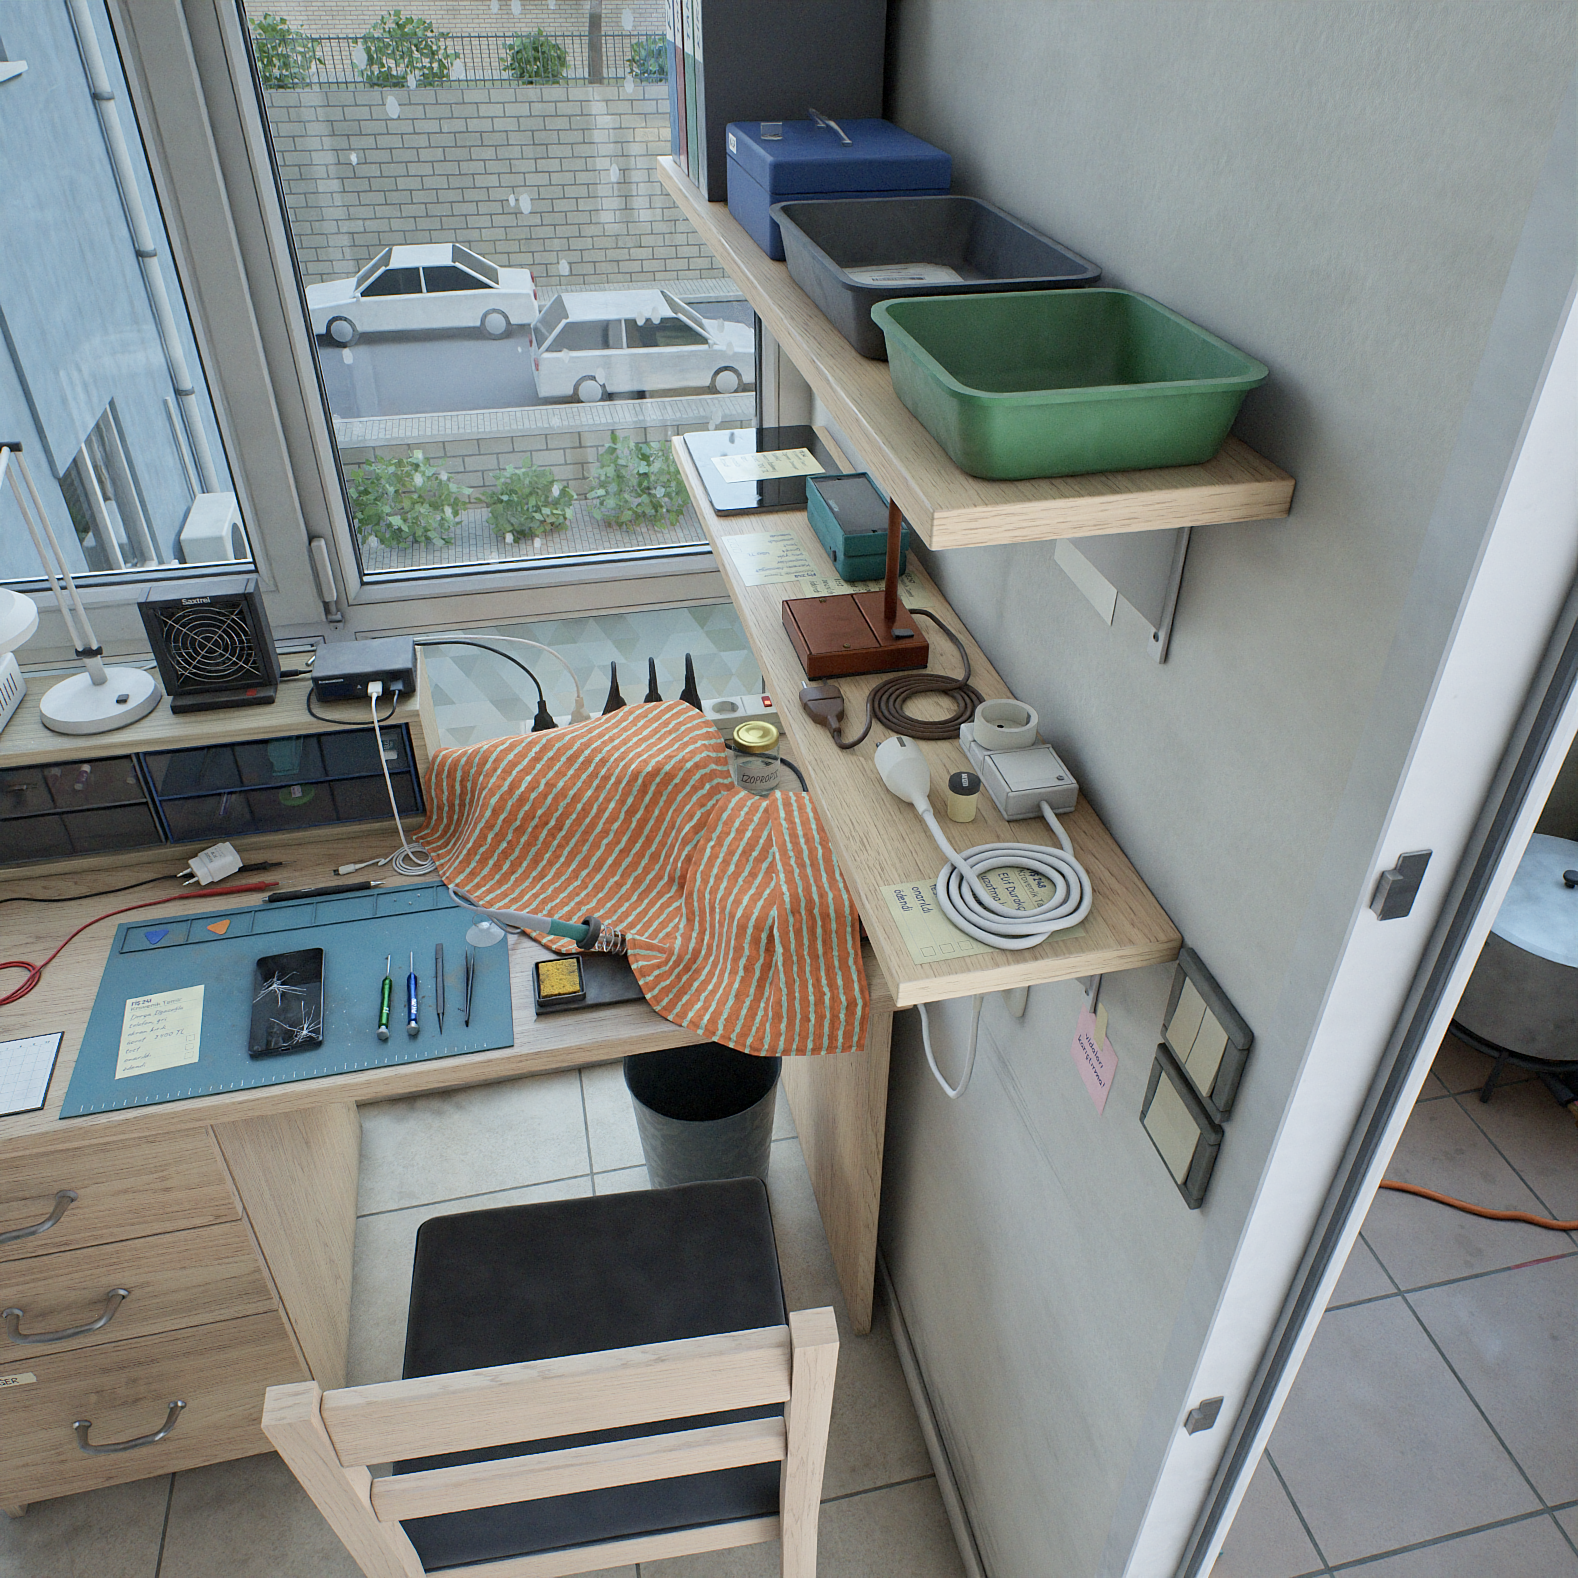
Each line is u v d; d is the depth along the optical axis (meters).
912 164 0.999
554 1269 1.481
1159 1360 0.970
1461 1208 2.081
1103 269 0.837
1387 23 0.552
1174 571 0.785
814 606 1.167
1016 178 0.954
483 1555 1.248
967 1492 1.605
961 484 0.645
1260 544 0.698
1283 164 0.636
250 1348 1.551
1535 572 0.551
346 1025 1.375
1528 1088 2.297
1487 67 0.501
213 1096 1.296
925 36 1.104
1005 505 0.625
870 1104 1.589
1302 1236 0.834
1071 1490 1.210
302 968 1.434
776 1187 2.105
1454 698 0.583
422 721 1.587
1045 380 0.774
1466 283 0.527
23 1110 1.276
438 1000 1.400
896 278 0.956
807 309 0.907
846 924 1.449
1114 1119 0.997
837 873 1.496
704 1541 1.300
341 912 1.525
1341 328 0.608
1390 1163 2.158
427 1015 1.388
